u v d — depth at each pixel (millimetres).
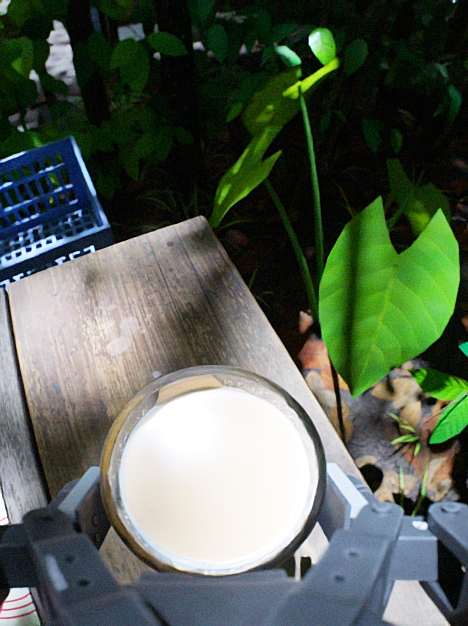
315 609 51
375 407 1018
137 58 1000
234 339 315
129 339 312
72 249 633
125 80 1042
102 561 66
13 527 89
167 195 1578
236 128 1931
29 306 327
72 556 67
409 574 87
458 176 1629
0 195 1051
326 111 1102
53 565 63
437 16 1331
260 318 327
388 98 1923
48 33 1070
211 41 900
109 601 52
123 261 357
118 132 1131
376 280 559
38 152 781
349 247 539
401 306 568
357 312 582
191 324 322
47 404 277
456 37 1240
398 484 919
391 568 88
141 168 1728
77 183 895
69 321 320
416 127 2050
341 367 626
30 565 82
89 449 260
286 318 1208
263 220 1513
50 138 1119
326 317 593
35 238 905
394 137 1160
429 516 91
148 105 1297
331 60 782
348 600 55
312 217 1488
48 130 1092
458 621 68
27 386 285
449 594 78
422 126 1627
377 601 70
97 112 1338
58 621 54
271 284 1286
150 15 1218
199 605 62
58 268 351
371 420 1010
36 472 249
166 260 359
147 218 1542
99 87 1270
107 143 1162
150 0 1235
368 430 1004
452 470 879
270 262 1341
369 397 1034
